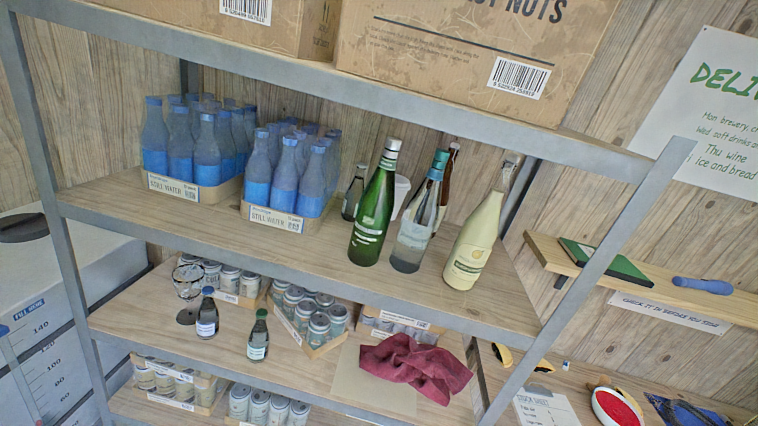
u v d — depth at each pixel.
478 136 0.462
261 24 0.512
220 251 0.623
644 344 1.131
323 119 0.944
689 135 0.827
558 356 1.174
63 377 0.981
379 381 0.856
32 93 0.564
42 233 1.001
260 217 0.718
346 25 0.496
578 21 0.443
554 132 0.467
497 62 0.480
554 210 0.966
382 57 0.506
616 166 0.453
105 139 1.077
